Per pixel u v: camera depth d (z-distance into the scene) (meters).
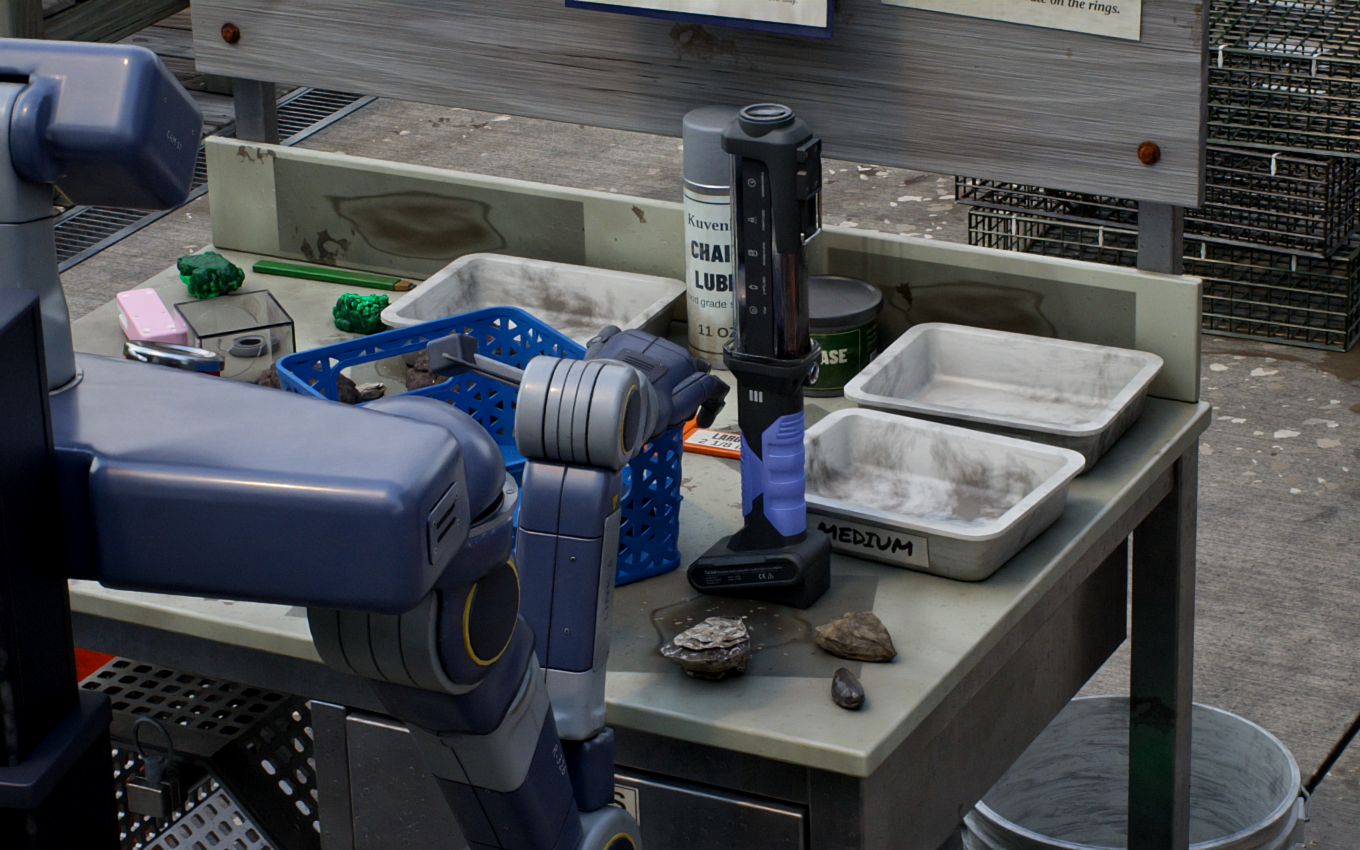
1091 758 3.621
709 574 2.673
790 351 2.590
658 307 3.068
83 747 2.130
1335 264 5.668
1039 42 2.915
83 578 2.146
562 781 2.399
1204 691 4.414
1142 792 3.085
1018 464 2.794
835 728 2.490
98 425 2.147
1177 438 2.914
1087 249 5.755
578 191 3.163
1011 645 2.704
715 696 2.537
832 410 2.980
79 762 2.132
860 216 5.917
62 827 2.116
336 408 2.160
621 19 3.076
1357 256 5.687
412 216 3.245
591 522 2.393
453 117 6.418
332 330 3.166
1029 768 3.599
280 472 2.082
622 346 2.559
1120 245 5.767
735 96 3.054
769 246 2.564
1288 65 5.626
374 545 2.067
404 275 3.271
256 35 3.246
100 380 2.209
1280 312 5.491
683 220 3.123
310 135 6.365
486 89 3.160
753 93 3.045
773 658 2.586
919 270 3.039
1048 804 3.623
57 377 2.193
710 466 2.886
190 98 2.193
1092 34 2.892
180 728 2.922
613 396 2.376
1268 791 3.531
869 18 2.974
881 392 2.937
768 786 2.527
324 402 2.169
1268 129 5.278
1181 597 3.011
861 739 2.475
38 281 2.178
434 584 2.189
